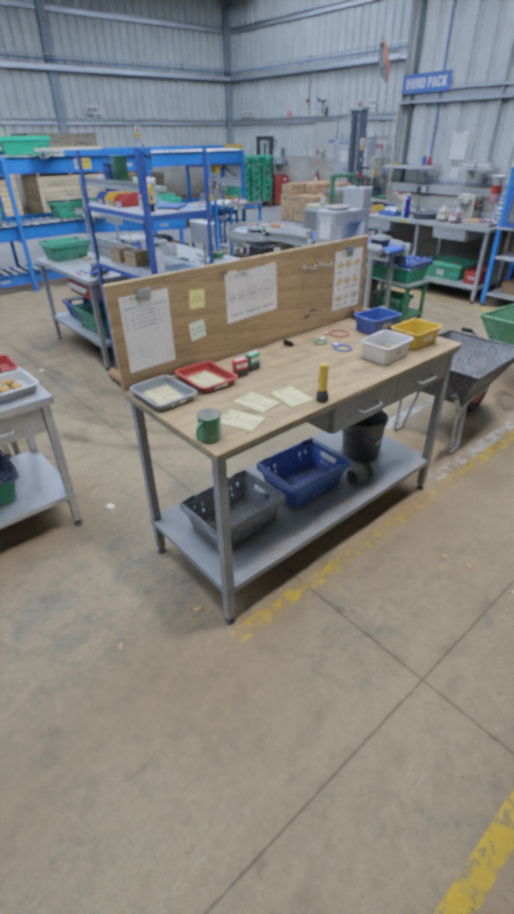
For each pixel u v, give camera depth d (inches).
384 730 67.36
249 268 83.60
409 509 106.92
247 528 85.45
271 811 59.43
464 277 236.20
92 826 58.35
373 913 51.54
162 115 597.32
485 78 220.02
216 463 62.81
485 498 109.90
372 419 109.65
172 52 575.56
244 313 86.95
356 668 75.24
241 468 120.97
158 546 95.25
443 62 230.47
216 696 71.68
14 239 251.09
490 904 52.03
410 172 262.00
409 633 80.40
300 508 94.25
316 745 65.81
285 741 66.29
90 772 63.33
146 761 64.37
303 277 92.88
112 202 133.73
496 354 130.26
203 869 54.80
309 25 524.50
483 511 106.13
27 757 64.96
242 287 84.26
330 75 528.64
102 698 71.68
